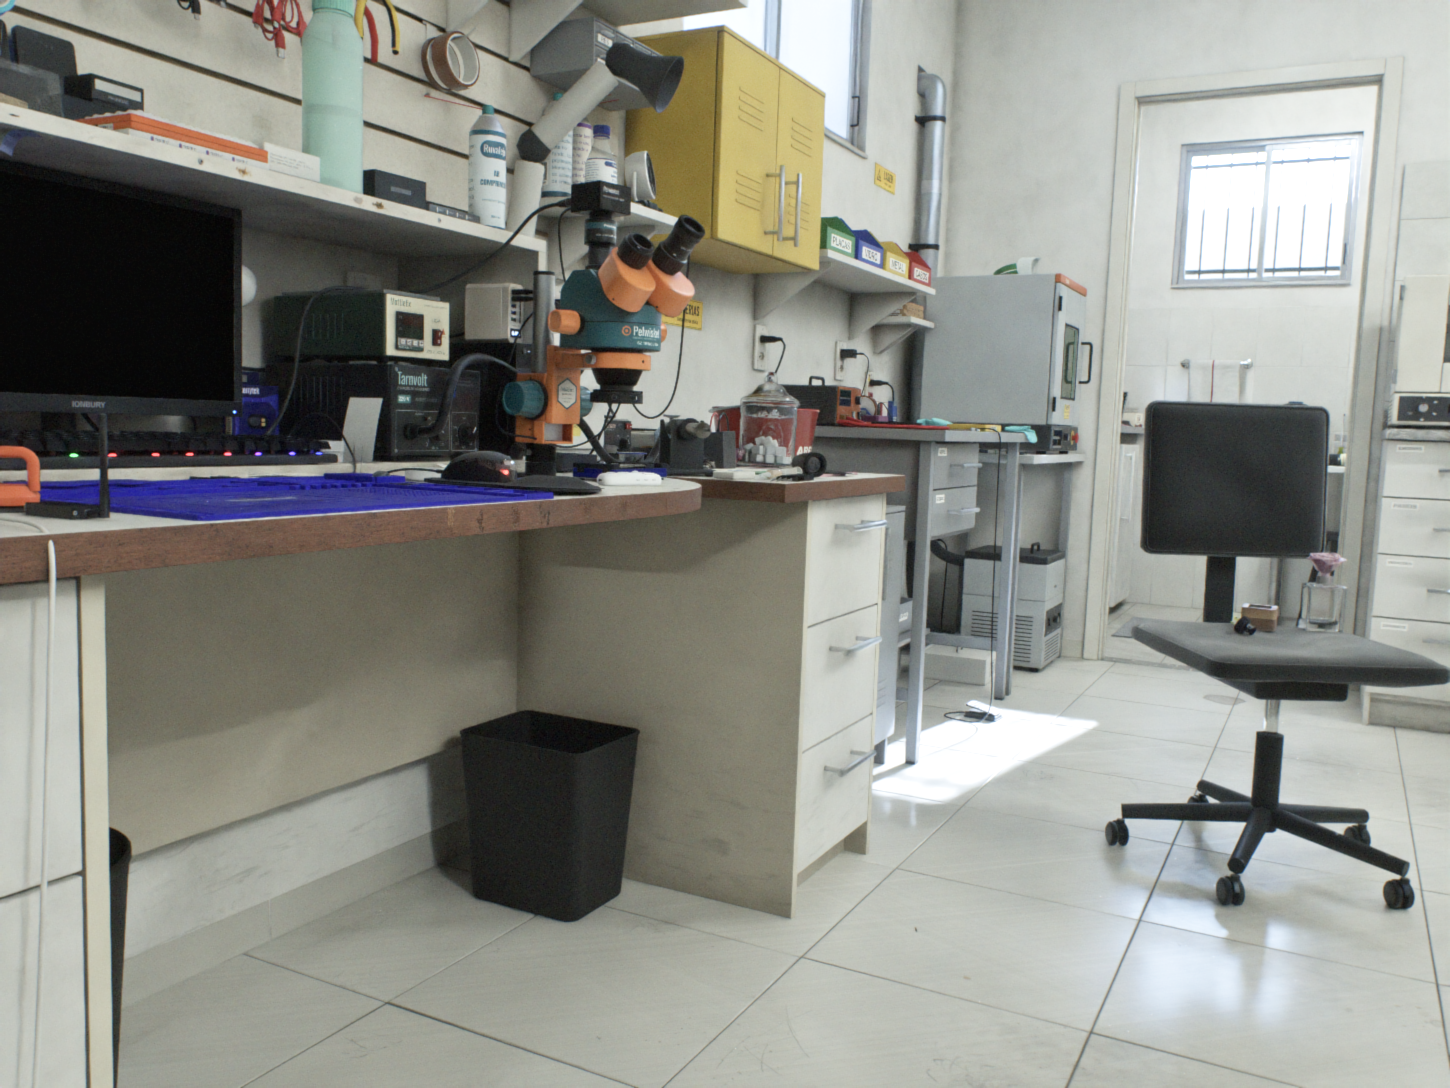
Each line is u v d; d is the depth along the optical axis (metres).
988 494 4.667
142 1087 1.478
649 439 2.384
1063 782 2.913
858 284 3.600
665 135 2.565
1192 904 2.176
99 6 1.505
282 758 1.789
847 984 1.816
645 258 1.614
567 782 1.958
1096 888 2.237
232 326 1.564
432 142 2.056
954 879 2.257
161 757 1.602
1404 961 1.965
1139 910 2.139
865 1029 1.682
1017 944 1.980
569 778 1.956
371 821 2.077
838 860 2.336
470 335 1.884
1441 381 3.536
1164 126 5.892
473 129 1.833
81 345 1.381
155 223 1.452
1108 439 4.430
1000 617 3.761
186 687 1.628
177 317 1.490
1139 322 6.011
